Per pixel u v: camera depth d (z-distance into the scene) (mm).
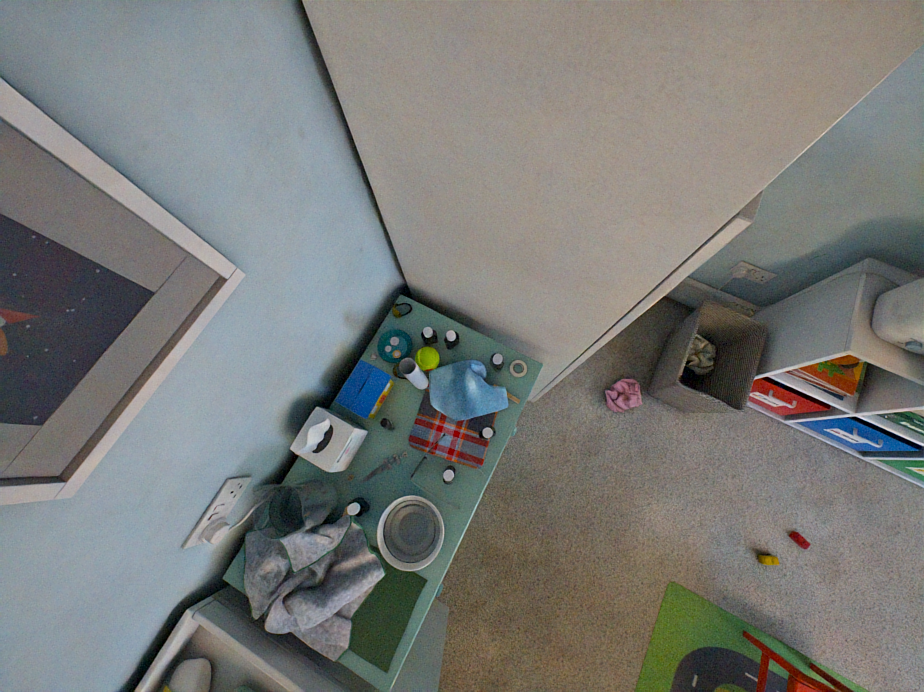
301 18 465
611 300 659
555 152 438
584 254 581
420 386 980
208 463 695
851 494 1689
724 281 1745
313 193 626
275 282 639
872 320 1195
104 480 507
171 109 381
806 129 299
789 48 262
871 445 1625
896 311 1129
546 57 348
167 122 383
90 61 312
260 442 829
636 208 452
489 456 964
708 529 1657
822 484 1705
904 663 1489
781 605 1561
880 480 1704
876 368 1455
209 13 374
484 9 338
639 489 1716
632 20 292
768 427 1790
